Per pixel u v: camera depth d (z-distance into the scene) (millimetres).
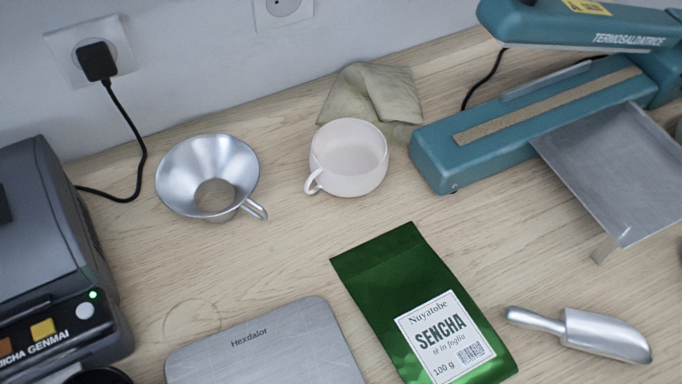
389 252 681
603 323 625
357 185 688
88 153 763
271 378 574
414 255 674
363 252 680
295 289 654
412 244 688
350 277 660
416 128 786
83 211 645
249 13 706
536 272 671
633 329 622
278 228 700
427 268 652
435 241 693
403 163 761
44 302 526
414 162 744
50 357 518
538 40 562
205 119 800
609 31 612
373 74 800
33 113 674
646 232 629
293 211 715
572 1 598
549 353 616
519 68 870
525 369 605
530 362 610
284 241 690
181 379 572
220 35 712
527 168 760
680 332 631
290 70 817
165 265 669
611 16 615
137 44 667
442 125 719
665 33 679
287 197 727
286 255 679
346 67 834
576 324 630
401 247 685
